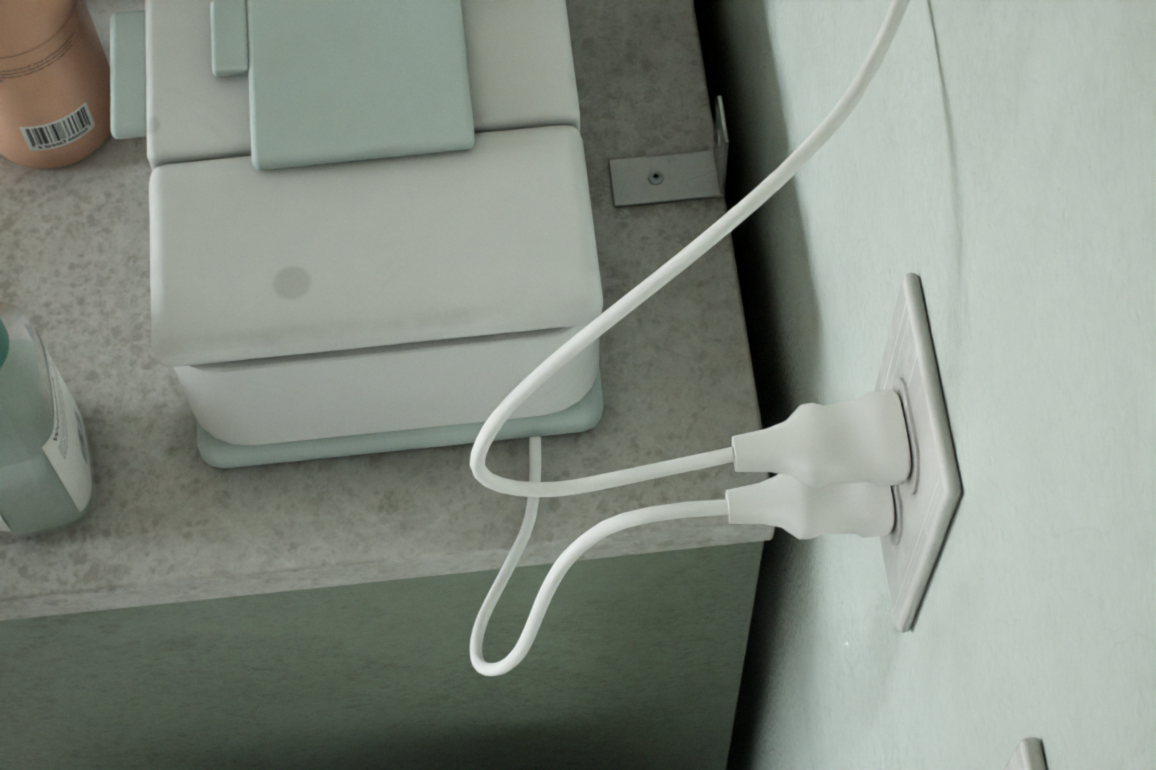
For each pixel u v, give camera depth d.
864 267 0.686
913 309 0.590
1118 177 0.397
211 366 0.790
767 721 1.131
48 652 0.944
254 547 0.860
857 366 0.720
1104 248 0.411
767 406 0.989
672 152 0.941
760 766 1.193
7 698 0.994
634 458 0.875
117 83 0.835
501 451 0.877
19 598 0.852
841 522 0.640
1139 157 0.382
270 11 0.829
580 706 1.097
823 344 0.793
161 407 0.889
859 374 0.718
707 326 0.902
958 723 0.606
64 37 0.873
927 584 0.631
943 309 0.569
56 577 0.855
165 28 0.836
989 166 0.499
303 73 0.815
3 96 0.887
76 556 0.859
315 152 0.799
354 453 0.867
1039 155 0.453
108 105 0.934
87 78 0.905
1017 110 0.467
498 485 0.612
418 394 0.824
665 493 0.867
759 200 0.535
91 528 0.865
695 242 0.539
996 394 0.516
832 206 0.739
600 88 0.957
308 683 1.019
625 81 0.959
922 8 0.556
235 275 0.785
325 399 0.820
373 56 0.818
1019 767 0.507
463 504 0.867
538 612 0.700
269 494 0.870
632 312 0.905
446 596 0.933
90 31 0.897
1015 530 0.511
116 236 0.927
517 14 0.836
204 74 0.826
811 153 0.534
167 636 0.941
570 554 0.664
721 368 0.893
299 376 0.800
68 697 1.001
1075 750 0.473
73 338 0.904
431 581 0.915
